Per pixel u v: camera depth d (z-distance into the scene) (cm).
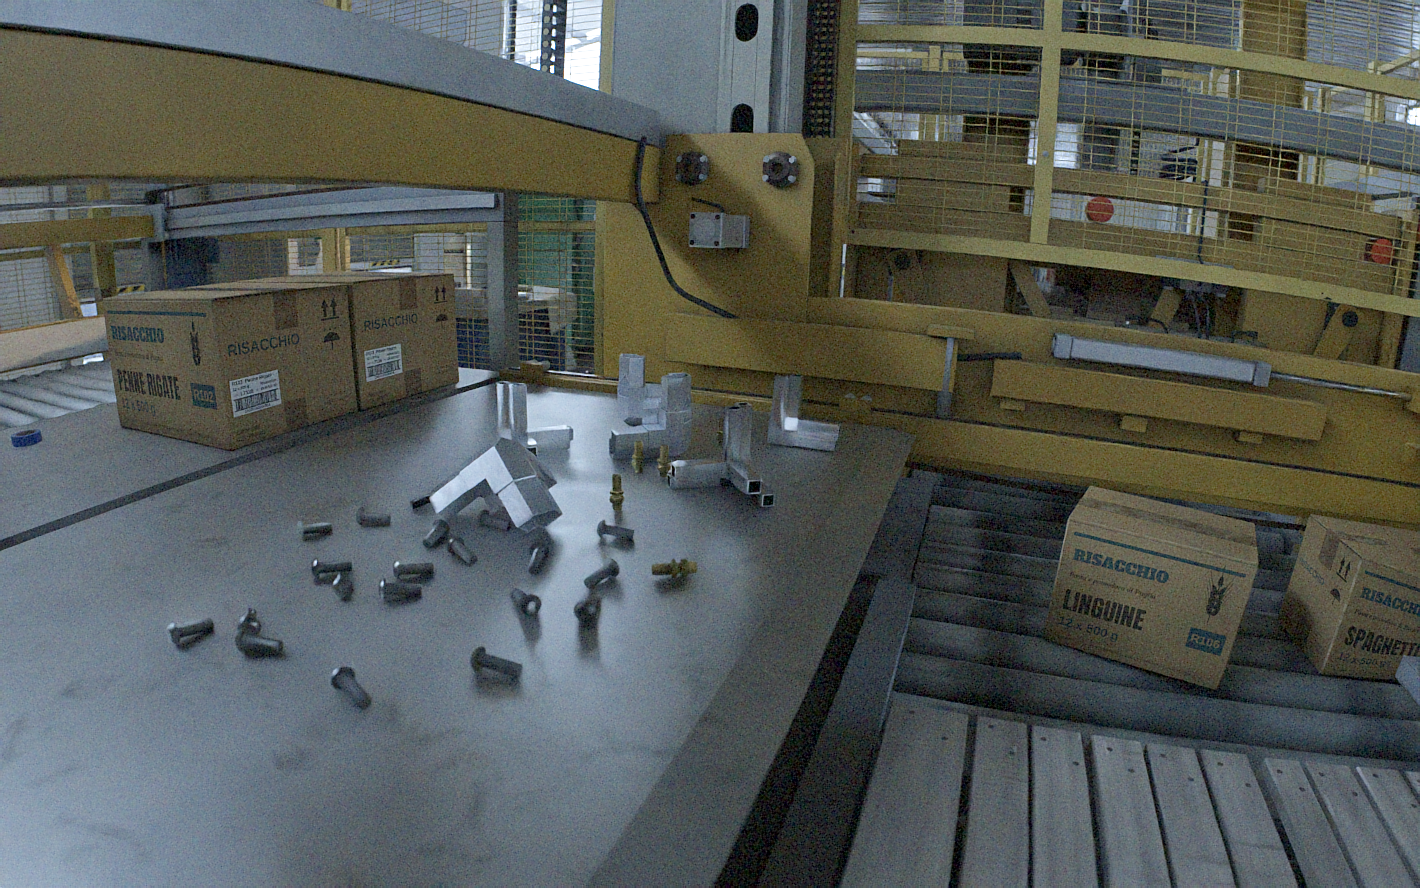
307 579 66.1
